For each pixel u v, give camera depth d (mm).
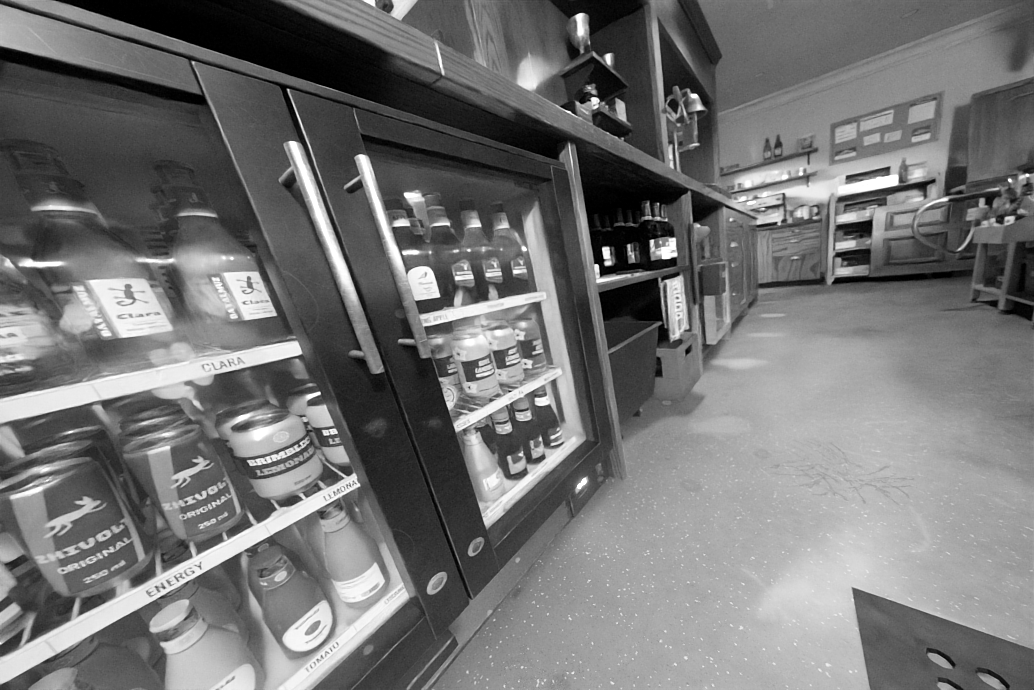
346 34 289
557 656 446
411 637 366
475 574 437
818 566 521
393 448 346
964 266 2864
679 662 422
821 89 3314
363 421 322
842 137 3341
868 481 684
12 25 177
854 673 389
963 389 1002
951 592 460
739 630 448
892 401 987
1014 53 2639
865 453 772
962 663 380
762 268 3802
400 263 301
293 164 241
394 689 364
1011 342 1313
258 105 257
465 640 461
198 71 231
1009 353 1214
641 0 1559
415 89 380
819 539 568
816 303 2619
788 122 3546
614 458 779
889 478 685
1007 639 401
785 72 3067
